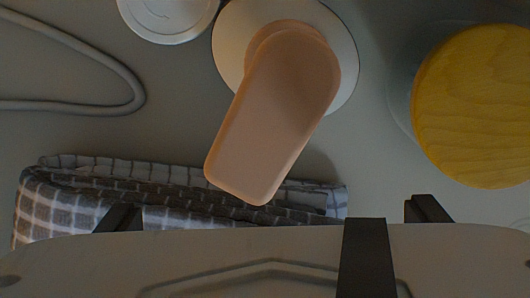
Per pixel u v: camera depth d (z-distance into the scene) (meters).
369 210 0.434
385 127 0.424
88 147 0.429
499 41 0.321
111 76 0.421
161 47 0.418
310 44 0.213
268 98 0.216
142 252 0.122
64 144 0.428
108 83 0.422
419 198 0.195
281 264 0.113
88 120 0.426
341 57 0.302
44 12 0.415
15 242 0.374
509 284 0.104
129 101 0.423
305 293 0.104
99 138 0.428
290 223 0.367
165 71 0.420
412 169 0.429
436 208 0.185
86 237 0.131
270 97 0.216
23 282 0.112
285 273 0.110
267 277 0.111
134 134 0.427
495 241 0.122
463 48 0.322
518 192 0.431
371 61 0.418
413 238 0.124
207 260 0.116
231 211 0.370
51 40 0.418
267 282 0.109
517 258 0.115
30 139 0.428
